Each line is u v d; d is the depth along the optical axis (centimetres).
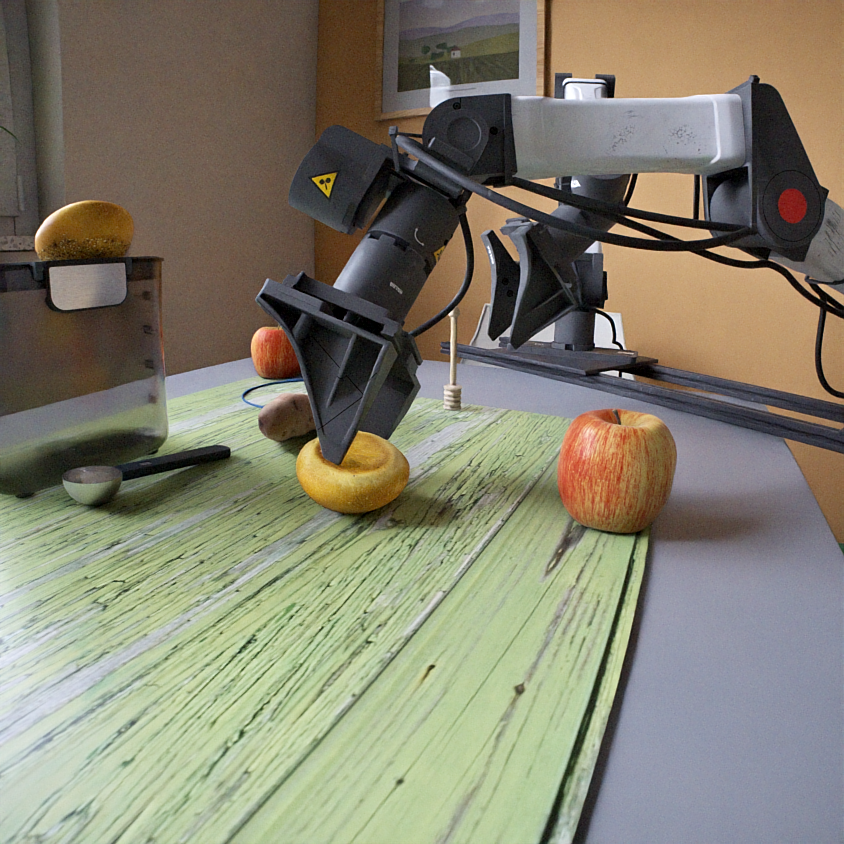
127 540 29.4
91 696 17.6
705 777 15.2
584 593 26.0
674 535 32.3
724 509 35.8
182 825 13.1
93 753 15.1
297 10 149.3
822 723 16.8
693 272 131.2
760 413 53.8
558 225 28.8
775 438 51.9
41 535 28.9
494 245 59.1
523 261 53.3
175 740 16.2
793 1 103.3
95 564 26.5
